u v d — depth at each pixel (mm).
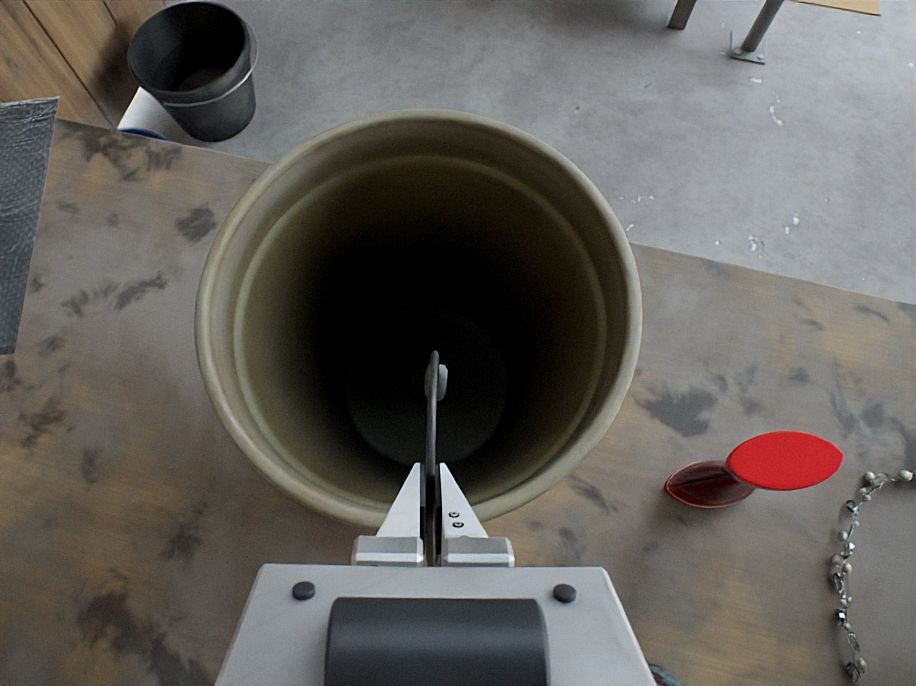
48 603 500
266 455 342
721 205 1539
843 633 480
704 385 563
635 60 1723
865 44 1737
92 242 632
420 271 553
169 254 625
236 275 412
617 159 1597
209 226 637
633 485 530
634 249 618
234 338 407
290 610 164
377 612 147
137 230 637
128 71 1606
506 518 522
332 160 437
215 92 1450
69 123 692
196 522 525
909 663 470
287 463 372
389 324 582
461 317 584
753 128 1628
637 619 489
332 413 516
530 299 503
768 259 1479
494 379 559
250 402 392
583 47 1744
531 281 493
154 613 497
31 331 595
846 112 1645
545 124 1643
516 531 518
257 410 392
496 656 139
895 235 1497
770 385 562
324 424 485
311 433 448
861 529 511
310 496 331
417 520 217
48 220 644
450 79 1707
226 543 518
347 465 443
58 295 610
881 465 531
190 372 577
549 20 1785
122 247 629
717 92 1676
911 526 510
